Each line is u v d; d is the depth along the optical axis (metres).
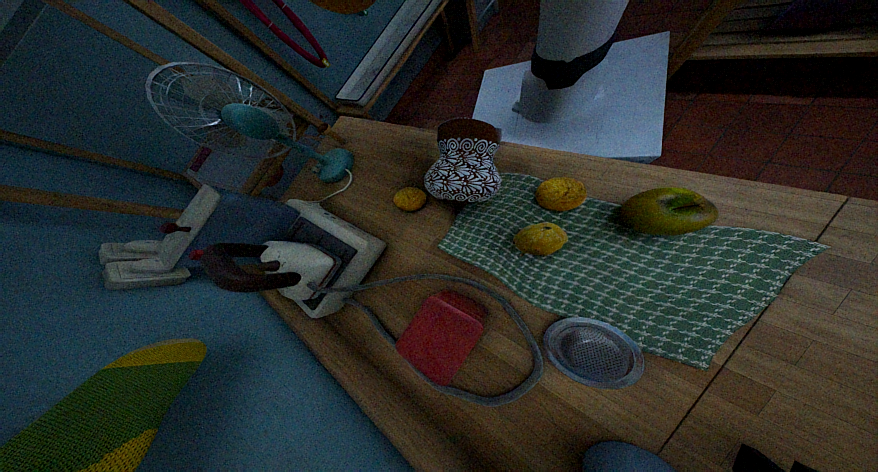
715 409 0.205
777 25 0.739
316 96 1.178
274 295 0.425
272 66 1.002
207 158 0.806
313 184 0.556
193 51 0.807
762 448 0.189
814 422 0.183
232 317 0.352
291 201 0.452
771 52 0.747
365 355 0.363
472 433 0.274
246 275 0.236
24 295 0.259
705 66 1.037
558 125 0.413
